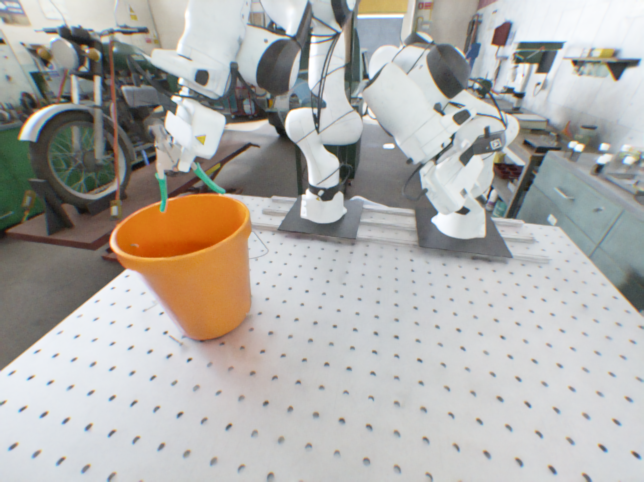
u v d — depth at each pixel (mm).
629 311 725
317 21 761
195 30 418
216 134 438
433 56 499
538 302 750
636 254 1007
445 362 604
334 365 597
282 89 536
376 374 581
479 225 942
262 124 6179
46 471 445
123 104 1934
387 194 3192
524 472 447
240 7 426
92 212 1743
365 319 700
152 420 507
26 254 2229
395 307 733
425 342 645
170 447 473
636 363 604
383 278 826
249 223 579
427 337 657
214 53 431
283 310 723
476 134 737
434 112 478
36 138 1426
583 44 2089
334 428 498
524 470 449
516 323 699
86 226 1655
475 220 930
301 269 859
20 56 2857
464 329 676
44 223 1682
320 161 924
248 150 4571
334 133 863
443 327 681
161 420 507
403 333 666
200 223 699
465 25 5177
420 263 885
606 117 1790
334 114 845
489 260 904
